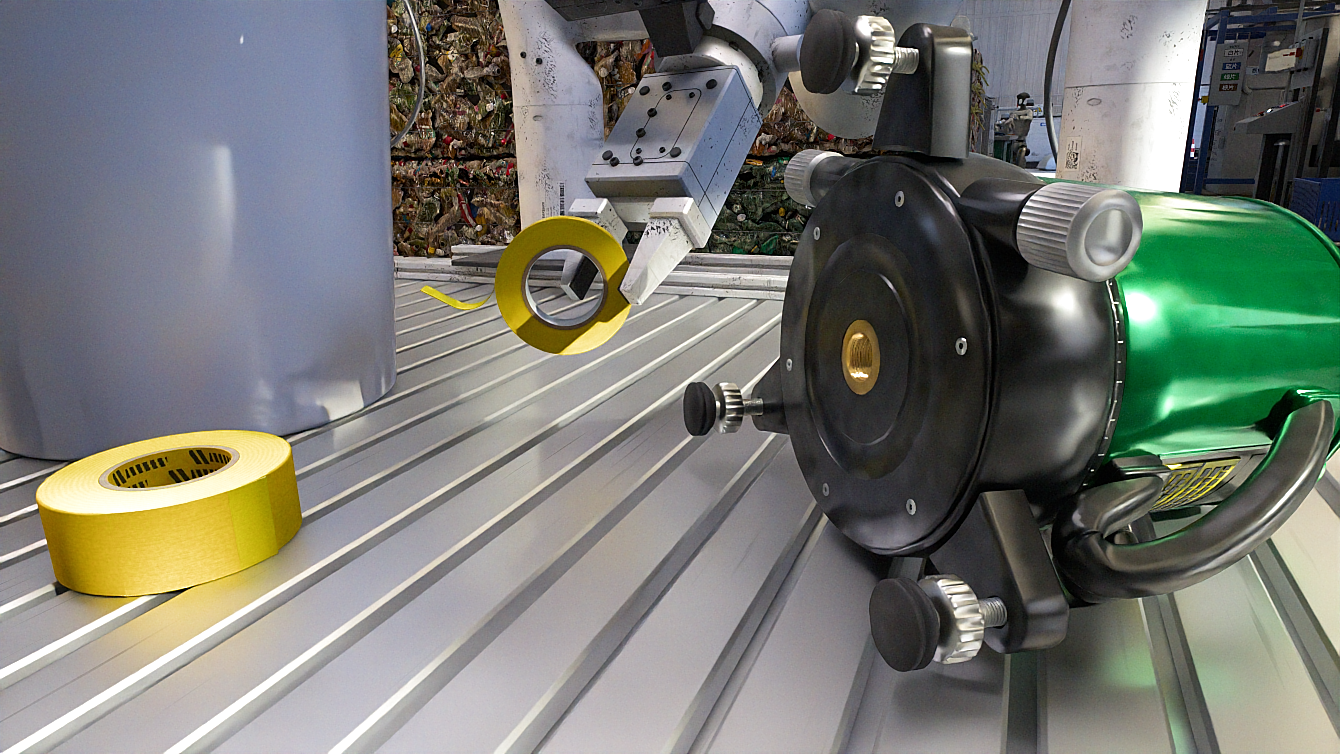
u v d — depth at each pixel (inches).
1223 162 366.17
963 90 10.10
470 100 135.68
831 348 12.19
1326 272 11.09
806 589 11.13
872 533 11.23
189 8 14.18
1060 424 9.20
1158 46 25.22
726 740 8.37
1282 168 263.90
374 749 8.85
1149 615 11.24
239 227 15.61
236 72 14.90
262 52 15.14
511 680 9.37
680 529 12.90
